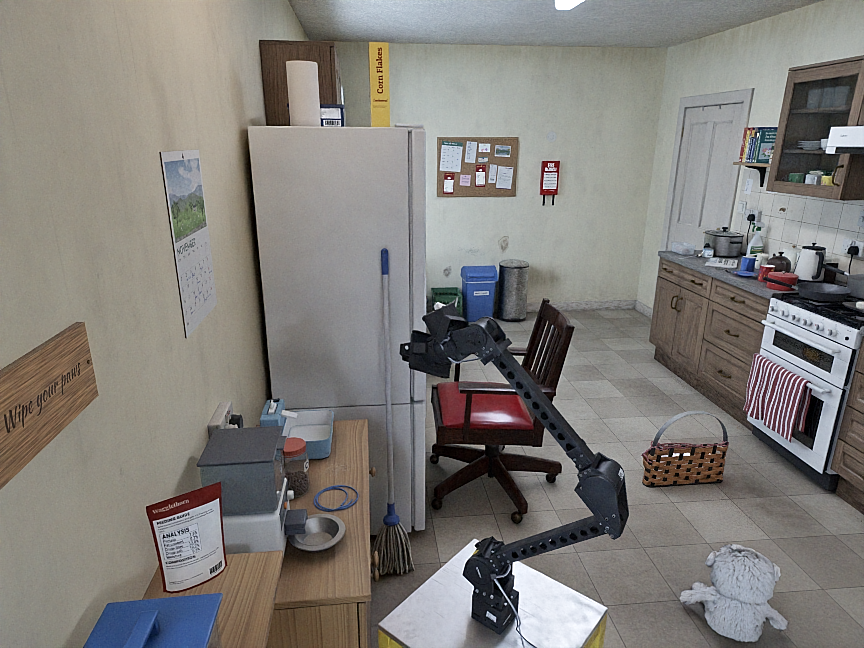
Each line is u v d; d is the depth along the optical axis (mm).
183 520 1060
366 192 2135
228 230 1823
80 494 858
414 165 2126
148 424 1122
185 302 1359
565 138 5591
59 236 822
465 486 3030
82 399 846
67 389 805
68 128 858
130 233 1066
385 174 2123
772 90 4090
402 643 1358
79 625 848
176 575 1069
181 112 1393
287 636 1313
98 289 933
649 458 3011
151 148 1187
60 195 828
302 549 1396
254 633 995
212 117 1679
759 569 2028
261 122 2493
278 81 2554
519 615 1432
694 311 4087
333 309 2258
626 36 4844
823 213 3663
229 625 1011
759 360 3282
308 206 2127
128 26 1096
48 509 774
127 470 1022
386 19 4165
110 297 975
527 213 5775
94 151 937
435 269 5844
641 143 5691
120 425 998
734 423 3724
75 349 830
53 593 782
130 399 1042
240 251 1986
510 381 1213
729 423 3723
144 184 1142
